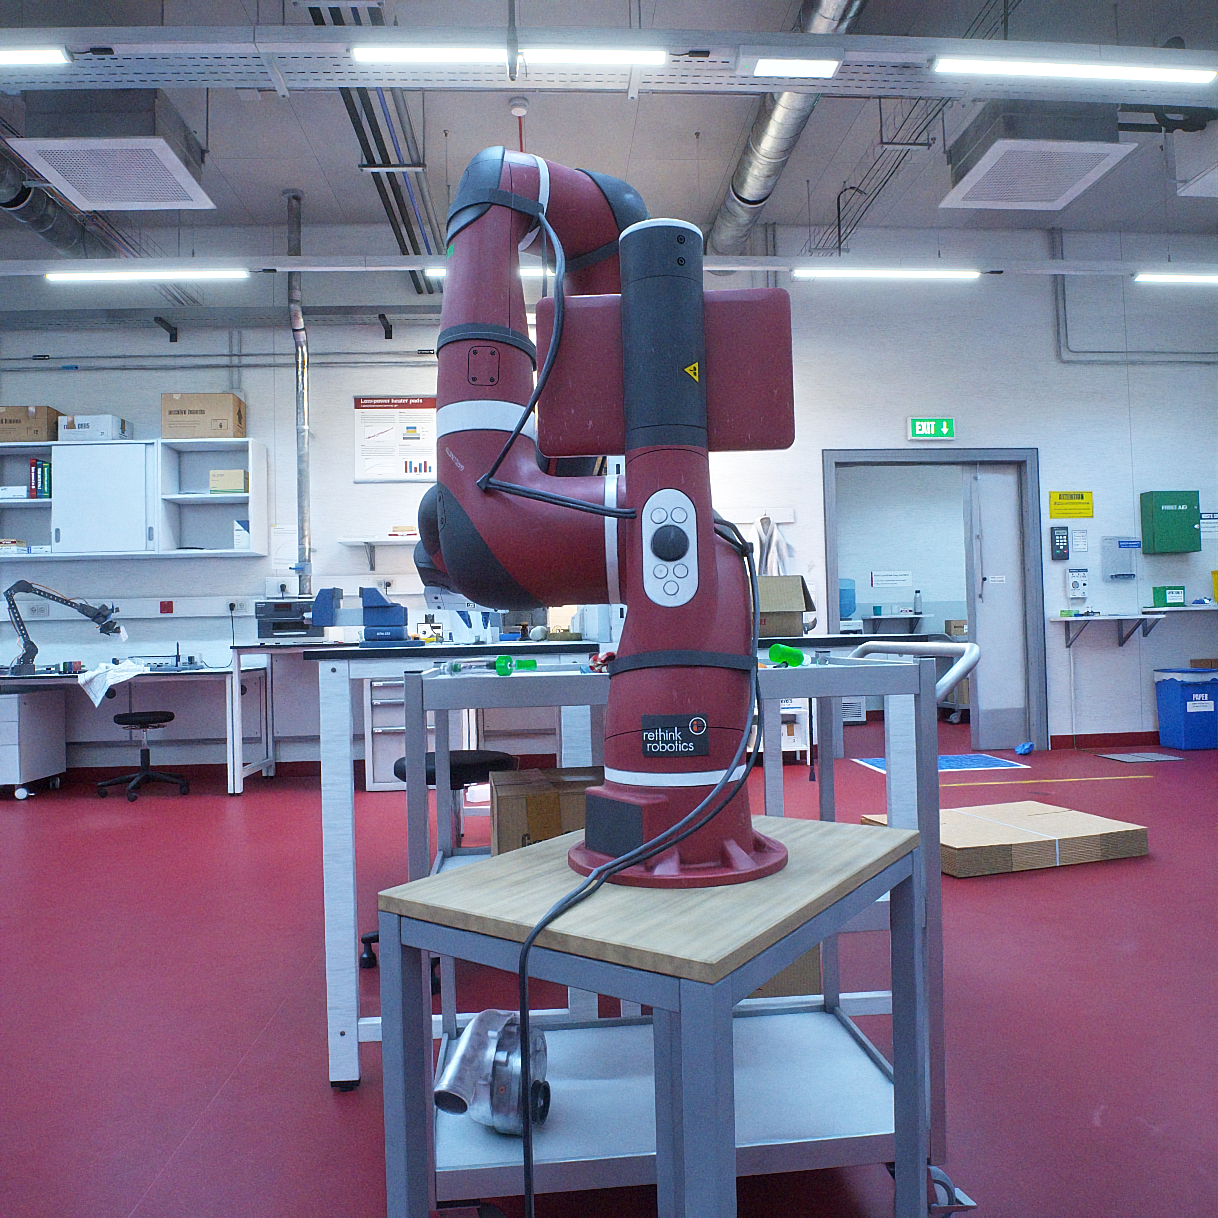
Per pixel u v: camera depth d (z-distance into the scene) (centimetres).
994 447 664.3
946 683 134.9
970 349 665.0
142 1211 146.4
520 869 86.6
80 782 615.9
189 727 614.9
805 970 210.0
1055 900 302.7
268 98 484.4
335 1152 163.8
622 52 324.6
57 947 278.4
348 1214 145.5
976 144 442.9
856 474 906.9
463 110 502.7
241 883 351.0
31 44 311.0
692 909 72.8
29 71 356.8
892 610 887.8
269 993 240.0
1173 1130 162.1
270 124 509.5
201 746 622.4
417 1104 79.2
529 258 521.6
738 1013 177.5
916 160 568.4
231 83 371.7
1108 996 222.9
